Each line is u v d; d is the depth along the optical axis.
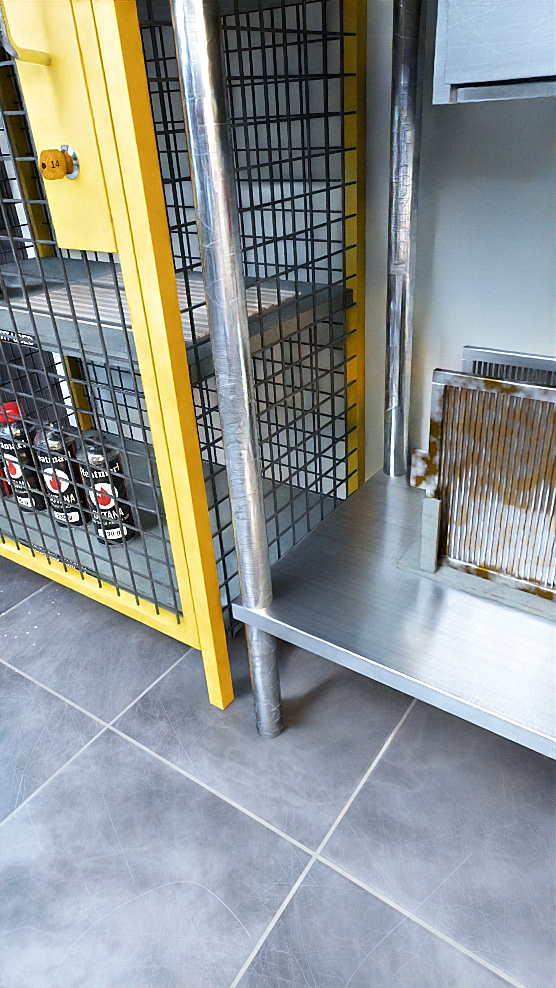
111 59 0.564
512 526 0.748
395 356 0.946
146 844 0.783
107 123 0.596
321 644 0.738
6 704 0.983
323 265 1.012
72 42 0.577
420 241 0.911
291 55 0.900
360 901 0.715
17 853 0.785
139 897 0.732
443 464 0.761
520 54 0.375
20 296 1.050
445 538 0.809
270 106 0.948
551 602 0.756
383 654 0.711
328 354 1.079
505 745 0.870
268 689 0.853
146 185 0.608
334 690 0.967
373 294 0.986
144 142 0.595
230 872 0.749
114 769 0.874
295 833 0.783
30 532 1.163
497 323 0.901
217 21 0.509
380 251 0.950
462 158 0.835
